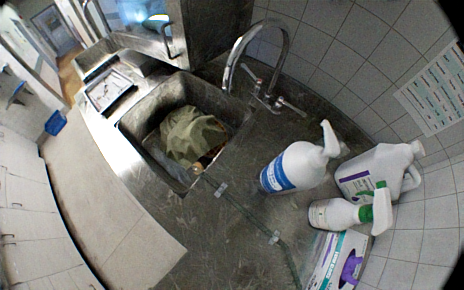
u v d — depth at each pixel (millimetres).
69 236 796
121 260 879
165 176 429
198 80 539
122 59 538
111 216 1046
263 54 421
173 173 564
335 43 240
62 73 2224
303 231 311
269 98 450
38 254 369
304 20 247
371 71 217
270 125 444
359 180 274
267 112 466
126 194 1151
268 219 327
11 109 635
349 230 245
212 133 552
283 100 407
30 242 366
